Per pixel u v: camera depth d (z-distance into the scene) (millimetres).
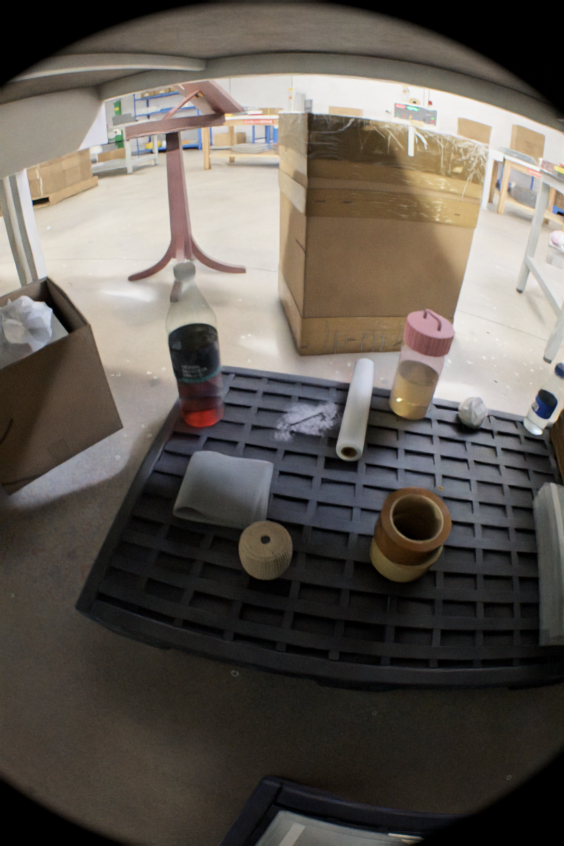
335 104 4896
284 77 4710
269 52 514
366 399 775
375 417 809
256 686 573
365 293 1044
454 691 535
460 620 504
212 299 1439
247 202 2518
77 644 604
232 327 1297
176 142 1145
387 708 530
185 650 506
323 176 783
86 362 803
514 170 4505
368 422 791
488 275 1738
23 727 459
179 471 710
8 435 749
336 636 505
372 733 499
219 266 1575
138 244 1952
